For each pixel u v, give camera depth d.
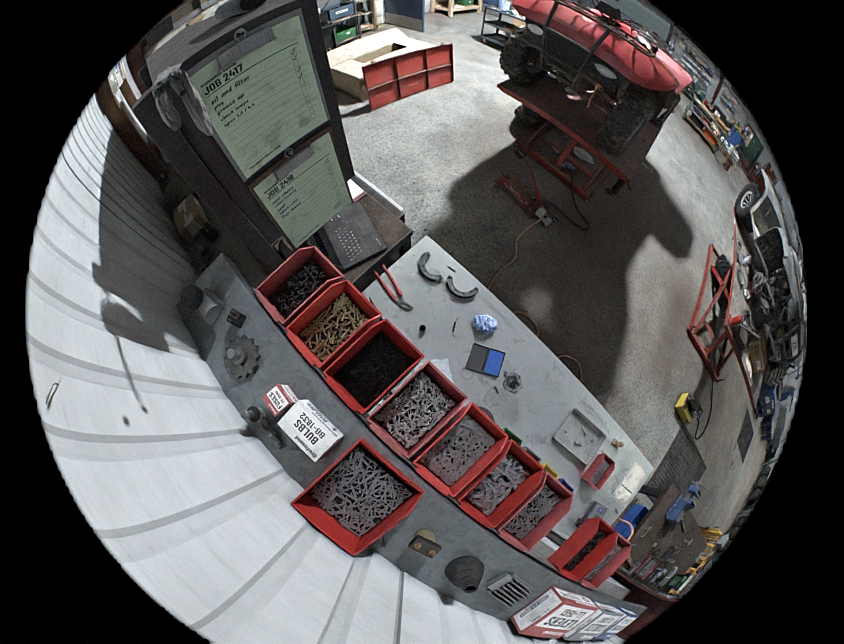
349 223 1.394
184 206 0.871
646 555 0.944
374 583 0.339
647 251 2.420
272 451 0.500
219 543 0.197
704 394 2.040
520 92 1.822
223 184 0.497
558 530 1.041
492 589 0.404
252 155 0.487
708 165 3.004
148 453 0.212
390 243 1.390
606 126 1.378
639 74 0.819
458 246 2.383
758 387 1.211
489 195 2.510
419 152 2.629
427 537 0.429
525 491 0.522
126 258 0.417
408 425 0.596
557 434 1.233
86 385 0.156
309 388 0.533
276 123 0.469
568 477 1.179
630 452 1.192
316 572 0.279
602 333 2.216
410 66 2.499
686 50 2.075
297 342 0.576
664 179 2.717
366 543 0.389
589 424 1.237
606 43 0.822
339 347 0.576
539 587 0.413
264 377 0.536
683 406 1.911
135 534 0.094
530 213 2.466
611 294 2.300
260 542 0.258
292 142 0.541
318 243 1.233
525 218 2.459
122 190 0.512
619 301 2.285
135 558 0.061
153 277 0.520
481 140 2.686
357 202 1.423
